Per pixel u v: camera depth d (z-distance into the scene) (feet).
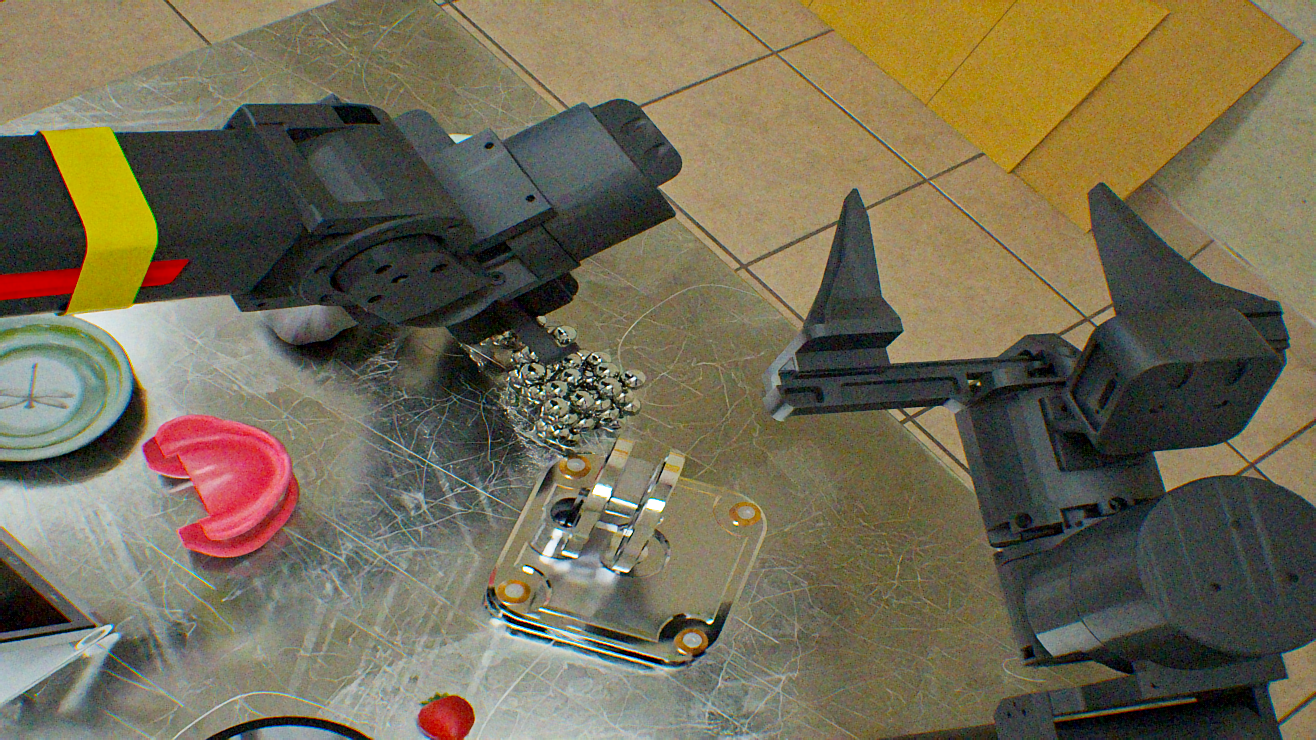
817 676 2.376
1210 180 6.207
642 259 2.711
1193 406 1.390
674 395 2.585
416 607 2.327
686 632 2.249
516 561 2.257
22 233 1.302
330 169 1.581
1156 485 1.570
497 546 2.399
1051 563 1.490
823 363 1.598
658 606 2.254
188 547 2.232
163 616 2.252
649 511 1.991
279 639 2.265
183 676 2.211
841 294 1.630
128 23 6.327
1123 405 1.366
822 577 2.462
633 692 2.315
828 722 2.340
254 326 2.521
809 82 6.764
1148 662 1.376
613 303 2.656
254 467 2.258
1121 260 1.788
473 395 2.524
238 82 2.764
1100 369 1.401
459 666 2.291
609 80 6.578
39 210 1.327
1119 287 1.808
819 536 2.498
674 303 2.676
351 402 2.481
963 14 6.367
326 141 1.596
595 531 2.316
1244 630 1.288
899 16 6.619
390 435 2.464
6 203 1.312
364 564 2.348
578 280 2.668
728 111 6.596
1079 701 1.469
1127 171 6.243
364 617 2.305
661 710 2.308
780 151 6.532
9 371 2.378
